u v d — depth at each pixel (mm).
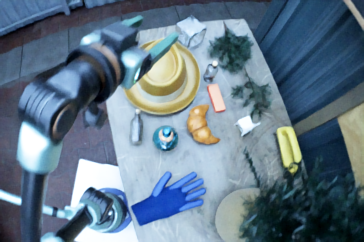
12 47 1692
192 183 678
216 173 709
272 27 1041
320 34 738
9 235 1249
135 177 682
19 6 1491
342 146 780
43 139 182
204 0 2016
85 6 1880
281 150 717
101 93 249
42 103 169
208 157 721
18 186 1375
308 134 992
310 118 673
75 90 197
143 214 635
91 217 483
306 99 945
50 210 568
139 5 1923
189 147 724
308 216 374
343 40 644
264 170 726
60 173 1449
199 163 713
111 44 241
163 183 667
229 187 700
